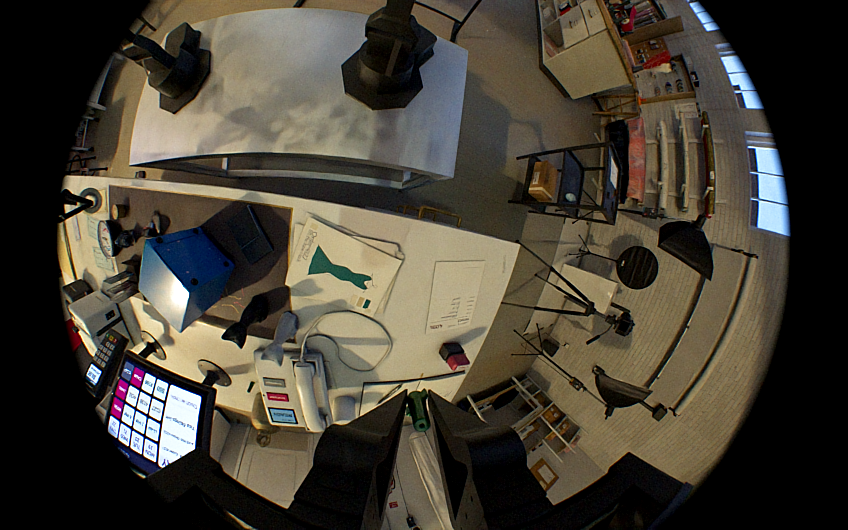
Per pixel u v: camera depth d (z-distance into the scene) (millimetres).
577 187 963
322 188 847
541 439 1440
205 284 135
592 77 832
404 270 335
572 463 911
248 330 238
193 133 154
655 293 1096
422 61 309
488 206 1271
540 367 2562
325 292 283
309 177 698
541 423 1822
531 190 1160
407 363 407
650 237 1252
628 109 1263
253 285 231
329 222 262
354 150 336
